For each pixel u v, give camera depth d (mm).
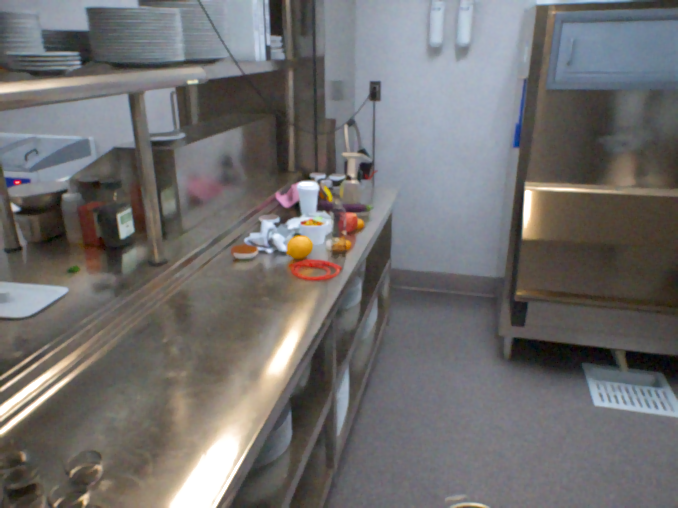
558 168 2418
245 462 949
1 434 1010
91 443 984
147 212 1575
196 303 1504
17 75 1243
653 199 2325
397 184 3462
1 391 1055
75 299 1416
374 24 3170
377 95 3296
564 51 2251
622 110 2283
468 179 3347
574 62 2257
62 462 941
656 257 2275
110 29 1557
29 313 1327
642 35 2172
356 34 3211
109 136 3829
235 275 1684
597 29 2199
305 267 1742
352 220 2017
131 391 1128
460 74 3153
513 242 2578
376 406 2489
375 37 3192
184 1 1811
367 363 2395
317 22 2581
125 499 864
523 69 2621
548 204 2402
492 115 3188
